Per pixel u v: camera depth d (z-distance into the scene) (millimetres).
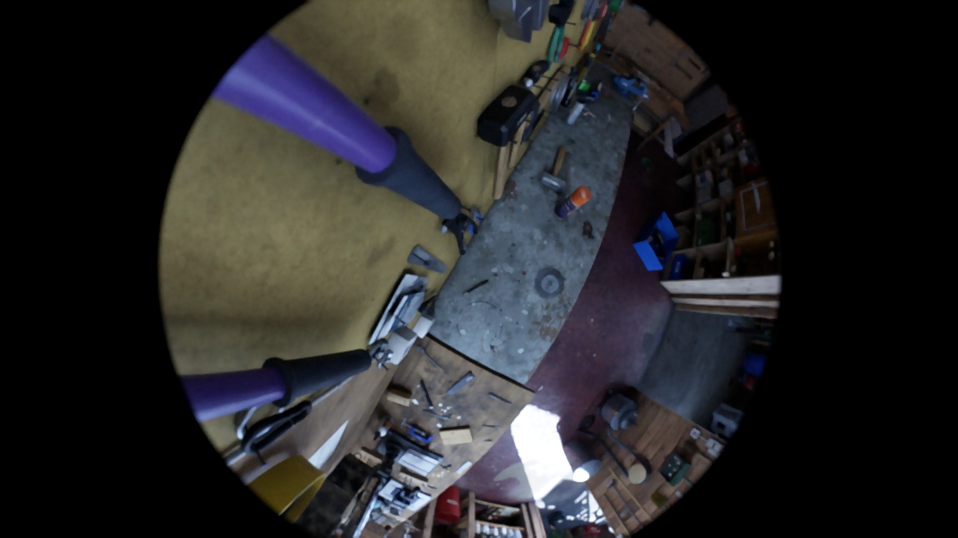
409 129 111
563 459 1454
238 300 52
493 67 133
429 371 767
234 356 52
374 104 73
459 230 339
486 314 698
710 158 1140
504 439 1517
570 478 1405
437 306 704
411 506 440
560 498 1359
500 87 176
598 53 1068
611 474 944
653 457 736
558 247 714
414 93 90
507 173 642
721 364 1424
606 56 1058
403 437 723
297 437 136
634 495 595
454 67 97
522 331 688
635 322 1595
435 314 701
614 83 798
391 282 241
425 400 753
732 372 1369
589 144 759
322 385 96
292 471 91
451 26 63
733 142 736
